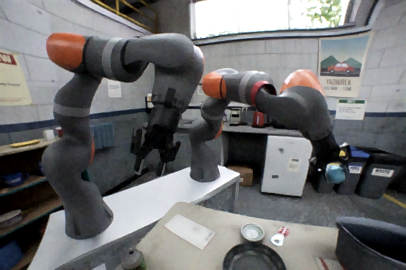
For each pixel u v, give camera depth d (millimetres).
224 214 675
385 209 1375
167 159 385
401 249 371
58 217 630
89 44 357
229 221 628
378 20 1430
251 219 630
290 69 1946
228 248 491
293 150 1658
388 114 1561
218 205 1768
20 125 1000
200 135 984
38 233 1114
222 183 1016
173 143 405
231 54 2215
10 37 932
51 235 527
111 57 360
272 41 1942
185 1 2248
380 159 1401
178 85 339
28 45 1002
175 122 360
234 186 1166
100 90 1706
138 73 398
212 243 518
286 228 543
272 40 1938
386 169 1408
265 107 432
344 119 1787
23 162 1017
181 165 2384
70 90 445
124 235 581
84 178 1425
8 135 948
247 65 2168
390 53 1449
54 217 627
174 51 300
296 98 341
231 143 2562
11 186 860
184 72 332
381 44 1456
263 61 2065
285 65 1960
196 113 2672
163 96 335
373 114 1619
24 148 858
